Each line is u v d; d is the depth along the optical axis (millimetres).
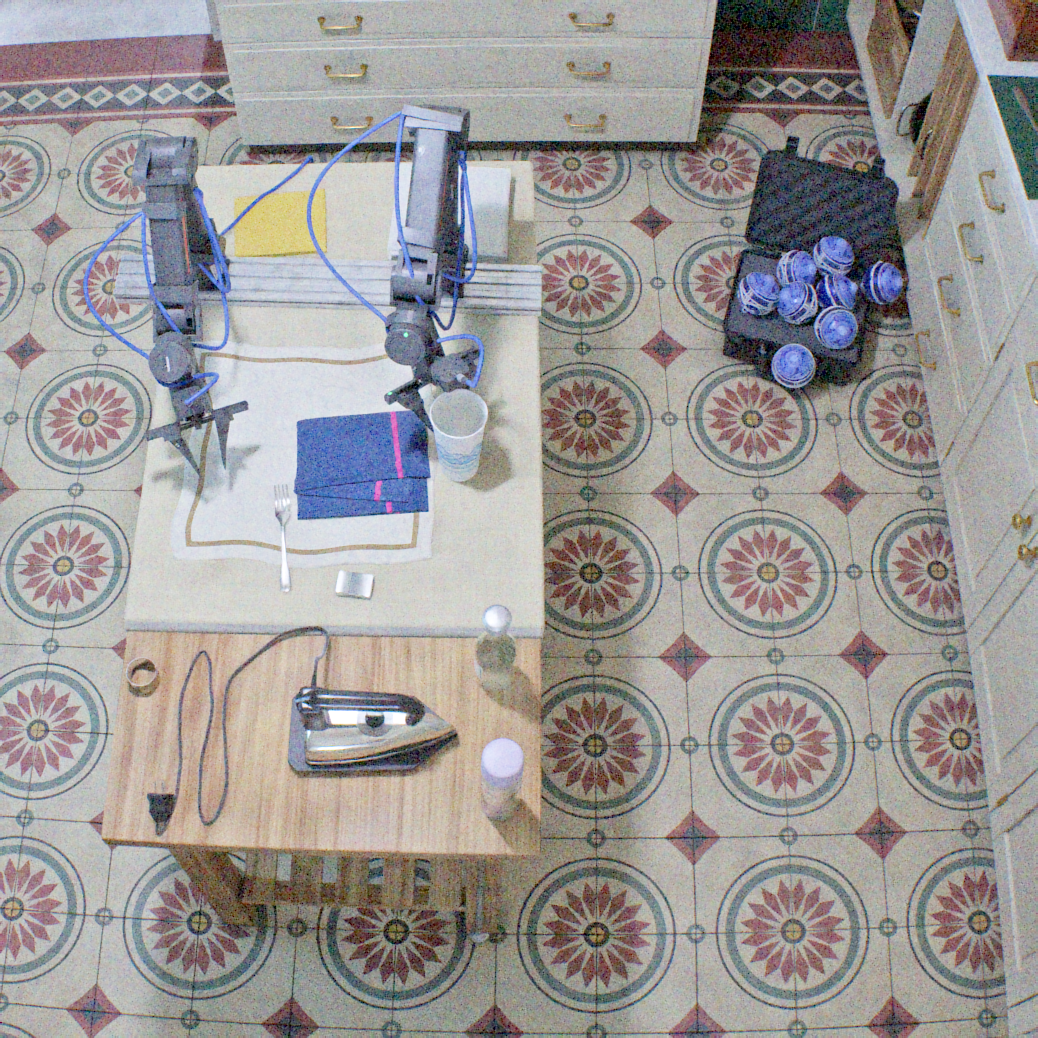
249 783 2058
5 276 3690
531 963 2642
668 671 2937
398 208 2078
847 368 3160
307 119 3595
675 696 2906
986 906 2583
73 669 3074
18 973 2720
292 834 2010
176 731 2112
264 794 2047
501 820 1990
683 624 2996
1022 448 2489
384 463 2295
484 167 2581
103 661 3078
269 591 2212
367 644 2159
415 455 2298
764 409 3252
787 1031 2509
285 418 2378
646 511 3144
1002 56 2616
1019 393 2498
